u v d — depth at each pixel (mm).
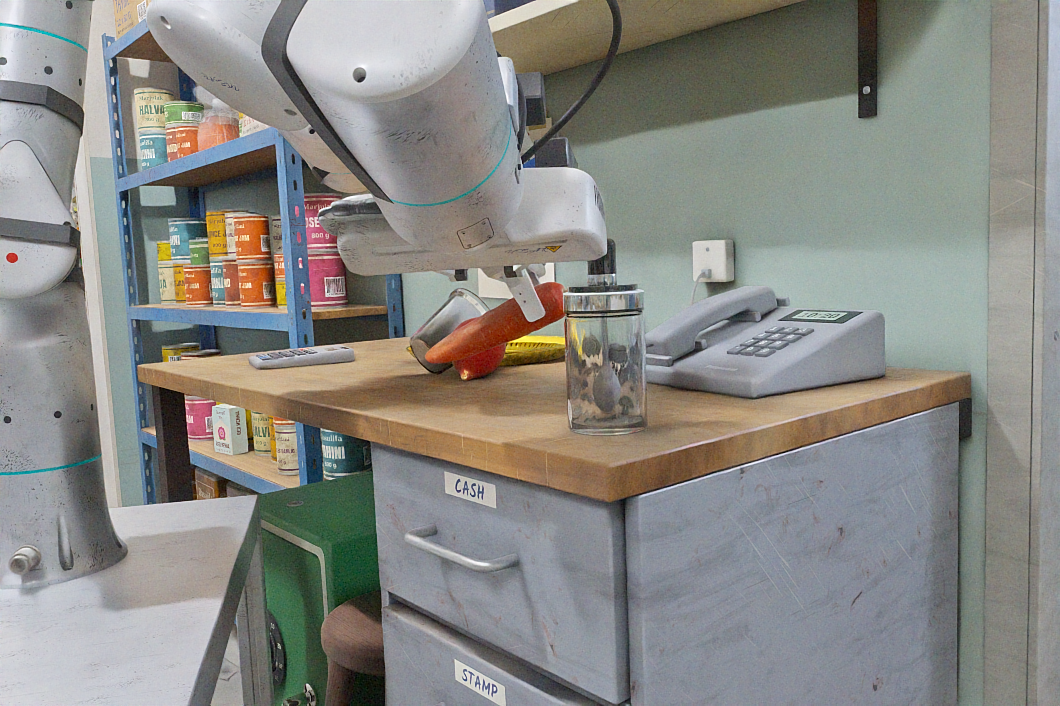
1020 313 916
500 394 946
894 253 1017
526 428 749
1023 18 886
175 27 447
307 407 960
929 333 995
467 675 800
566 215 608
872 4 1000
